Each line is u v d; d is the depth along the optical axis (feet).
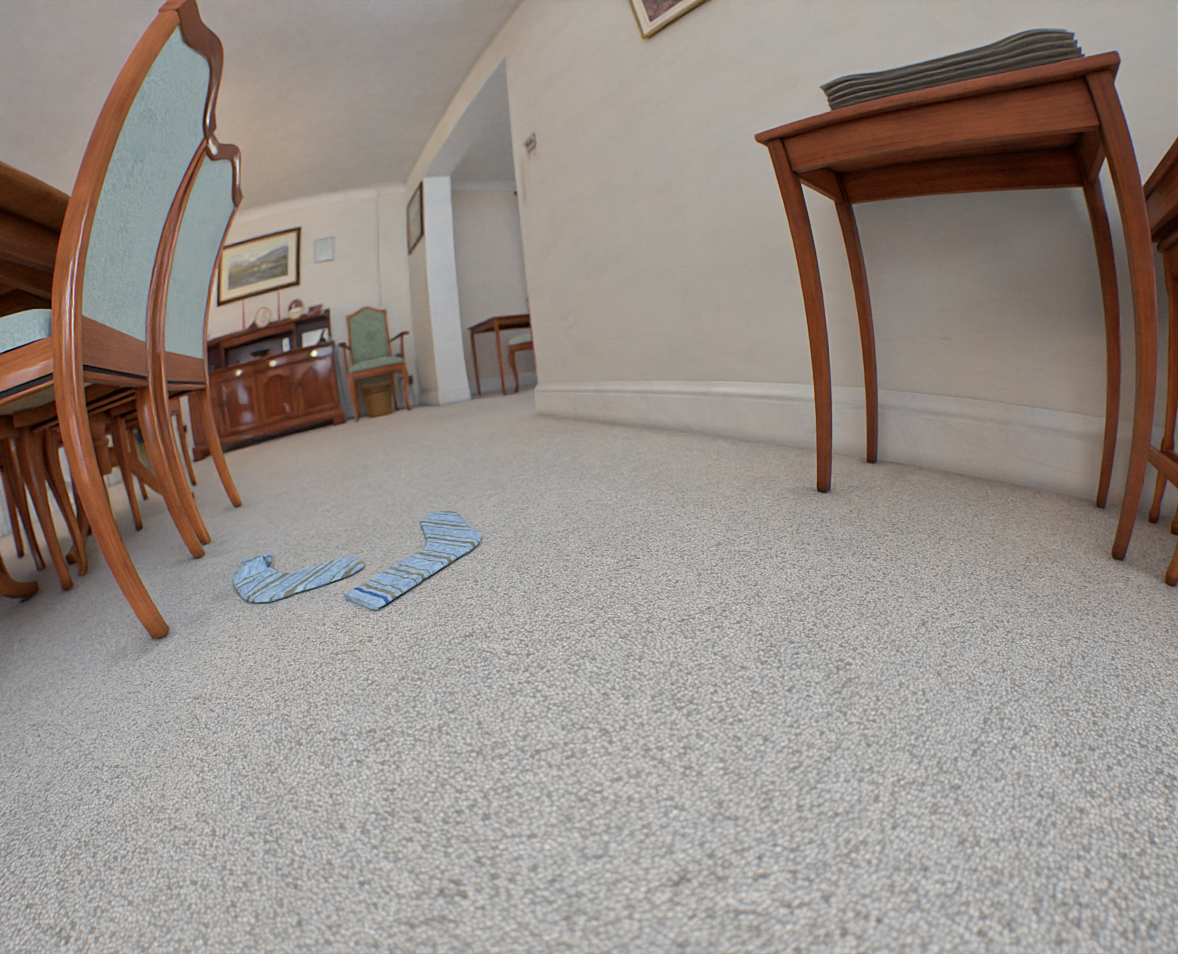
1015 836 0.231
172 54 0.667
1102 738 0.251
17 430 0.995
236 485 4.592
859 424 2.720
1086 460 1.140
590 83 4.041
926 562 1.271
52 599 1.188
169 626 1.243
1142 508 0.780
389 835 0.568
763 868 0.440
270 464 6.001
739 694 0.944
